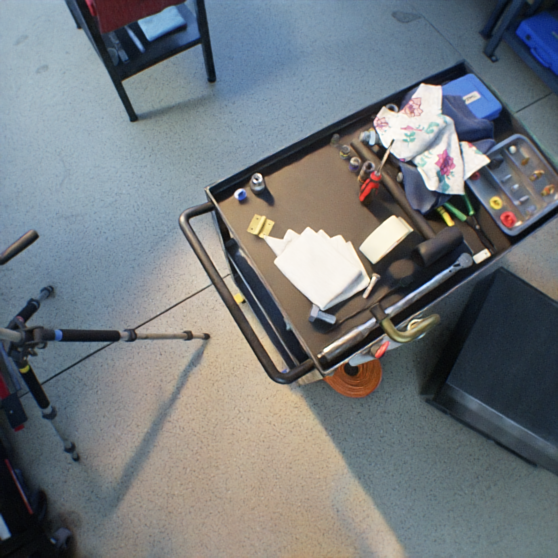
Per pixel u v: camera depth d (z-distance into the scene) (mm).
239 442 1544
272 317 1162
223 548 1441
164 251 1739
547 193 880
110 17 1270
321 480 1507
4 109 1945
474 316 1486
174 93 1948
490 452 1524
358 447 1538
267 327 1492
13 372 1508
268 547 1442
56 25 2093
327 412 1573
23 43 2064
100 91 1959
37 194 1813
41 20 2109
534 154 901
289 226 874
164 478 1508
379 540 1445
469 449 1529
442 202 859
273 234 870
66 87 1971
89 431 1550
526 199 876
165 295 1691
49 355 1626
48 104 1945
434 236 832
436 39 2051
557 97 1967
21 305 1679
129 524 1460
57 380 1600
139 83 1968
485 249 862
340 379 1532
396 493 1491
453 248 832
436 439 1542
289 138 1878
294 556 1433
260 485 1503
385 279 845
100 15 1249
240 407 1578
